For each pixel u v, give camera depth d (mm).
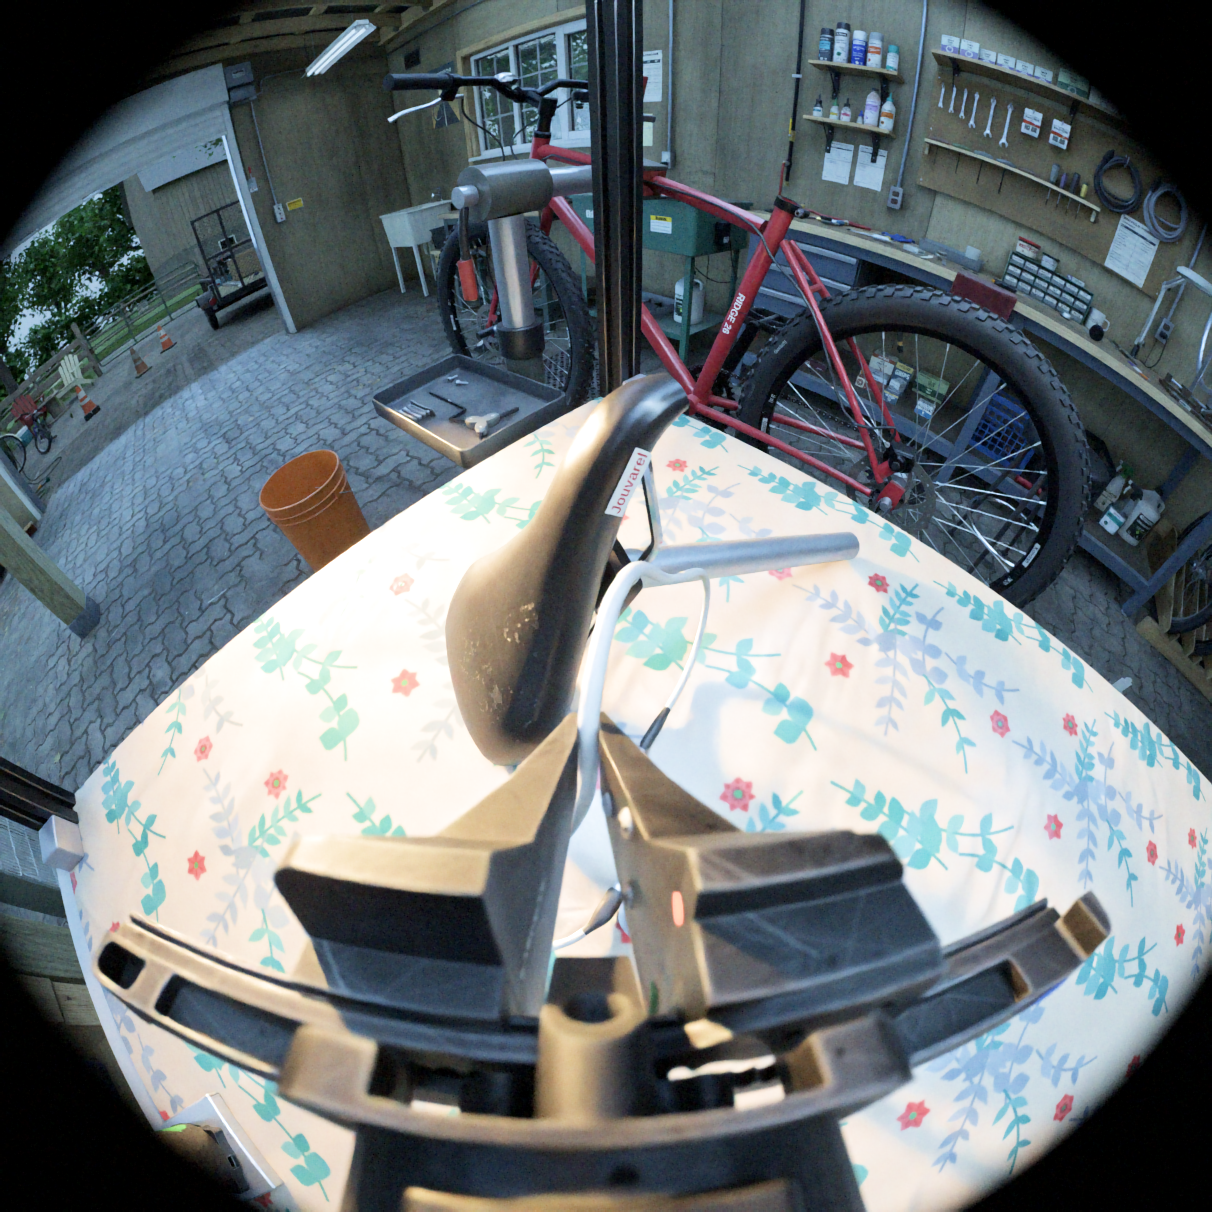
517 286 571
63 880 188
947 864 235
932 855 241
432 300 3409
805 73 1135
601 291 458
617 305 458
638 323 495
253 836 253
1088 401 1303
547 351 2469
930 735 295
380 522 1607
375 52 1950
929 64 769
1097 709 286
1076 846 219
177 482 1960
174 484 1955
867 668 333
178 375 3406
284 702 322
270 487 1249
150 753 282
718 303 2474
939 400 1794
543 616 239
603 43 228
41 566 1004
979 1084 130
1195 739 857
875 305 502
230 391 2702
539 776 85
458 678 295
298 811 269
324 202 2813
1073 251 951
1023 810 247
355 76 2042
